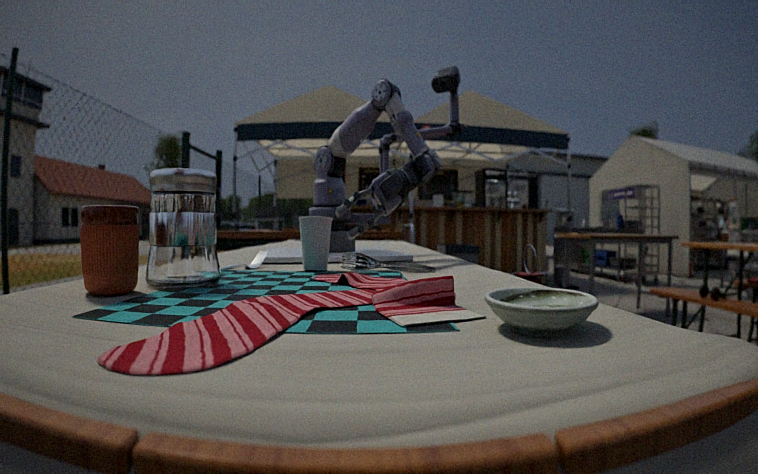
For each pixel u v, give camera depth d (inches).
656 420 5.20
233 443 5.17
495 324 12.30
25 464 4.31
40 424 4.51
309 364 8.54
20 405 4.78
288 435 5.42
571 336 10.42
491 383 6.86
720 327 116.90
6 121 60.62
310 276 24.65
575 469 4.96
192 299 15.63
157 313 12.61
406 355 9.39
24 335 8.07
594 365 7.34
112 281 14.80
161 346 8.75
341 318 13.23
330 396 6.43
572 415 5.68
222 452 4.89
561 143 232.70
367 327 12.04
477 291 18.71
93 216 14.26
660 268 291.17
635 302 179.36
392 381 7.28
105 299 14.41
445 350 9.75
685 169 256.91
